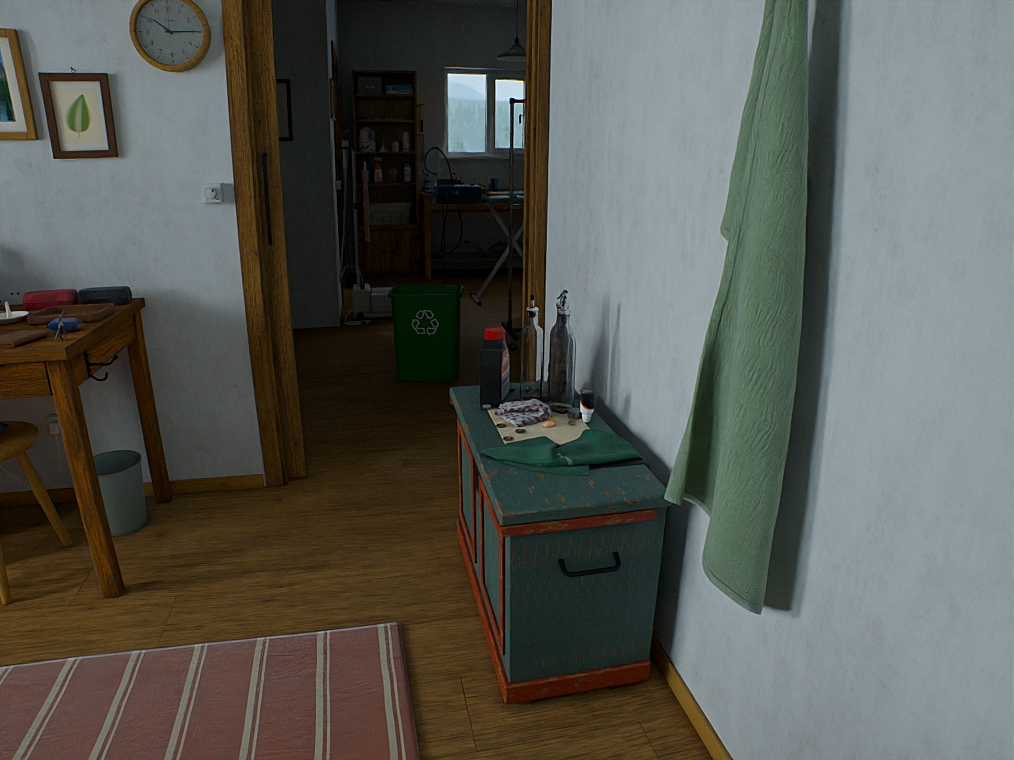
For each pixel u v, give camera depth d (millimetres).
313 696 1475
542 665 1445
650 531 1395
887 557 845
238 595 1832
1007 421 659
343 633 1687
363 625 1737
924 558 781
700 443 1123
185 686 1477
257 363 2310
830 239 923
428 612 1801
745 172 932
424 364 3654
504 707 1475
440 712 1455
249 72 2013
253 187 2122
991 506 683
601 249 1868
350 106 6664
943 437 745
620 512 1344
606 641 1466
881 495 853
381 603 1831
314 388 3559
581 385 2131
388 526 2231
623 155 1659
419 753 1341
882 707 857
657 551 1417
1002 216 647
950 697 744
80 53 1879
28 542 2030
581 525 1328
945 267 726
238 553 2036
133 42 1875
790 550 1066
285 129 4361
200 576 1908
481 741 1378
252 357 2299
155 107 1979
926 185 742
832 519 957
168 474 2368
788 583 1074
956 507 730
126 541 2066
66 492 2281
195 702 1432
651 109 1474
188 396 2298
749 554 1006
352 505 2360
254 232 2168
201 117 2024
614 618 1450
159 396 2272
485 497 1530
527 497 1341
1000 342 661
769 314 922
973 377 698
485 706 1477
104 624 1675
